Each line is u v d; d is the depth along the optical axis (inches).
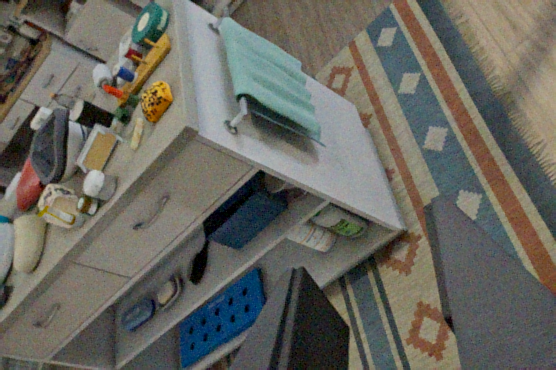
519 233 63.17
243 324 84.16
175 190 57.67
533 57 69.68
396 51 87.74
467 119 73.55
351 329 75.90
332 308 4.68
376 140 84.39
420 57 83.52
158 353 92.46
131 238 62.25
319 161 66.00
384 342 71.36
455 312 2.98
